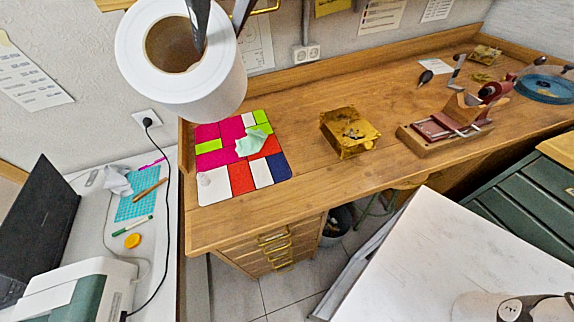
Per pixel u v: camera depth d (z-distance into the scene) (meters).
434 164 0.583
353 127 0.561
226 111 0.322
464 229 0.455
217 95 0.260
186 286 0.713
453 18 0.935
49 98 0.668
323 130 0.633
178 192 0.790
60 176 0.704
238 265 0.824
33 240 0.559
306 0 0.672
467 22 0.978
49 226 0.626
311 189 0.564
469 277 0.397
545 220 0.644
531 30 0.849
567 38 0.768
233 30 0.247
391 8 0.806
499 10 0.924
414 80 0.864
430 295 0.384
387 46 0.906
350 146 0.519
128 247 0.649
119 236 0.690
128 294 0.548
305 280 1.188
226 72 0.244
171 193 0.785
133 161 0.915
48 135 0.758
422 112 0.730
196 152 0.694
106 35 0.597
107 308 0.478
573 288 0.373
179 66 0.323
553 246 0.644
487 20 0.974
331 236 1.224
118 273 0.534
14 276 0.492
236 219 0.526
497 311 0.297
